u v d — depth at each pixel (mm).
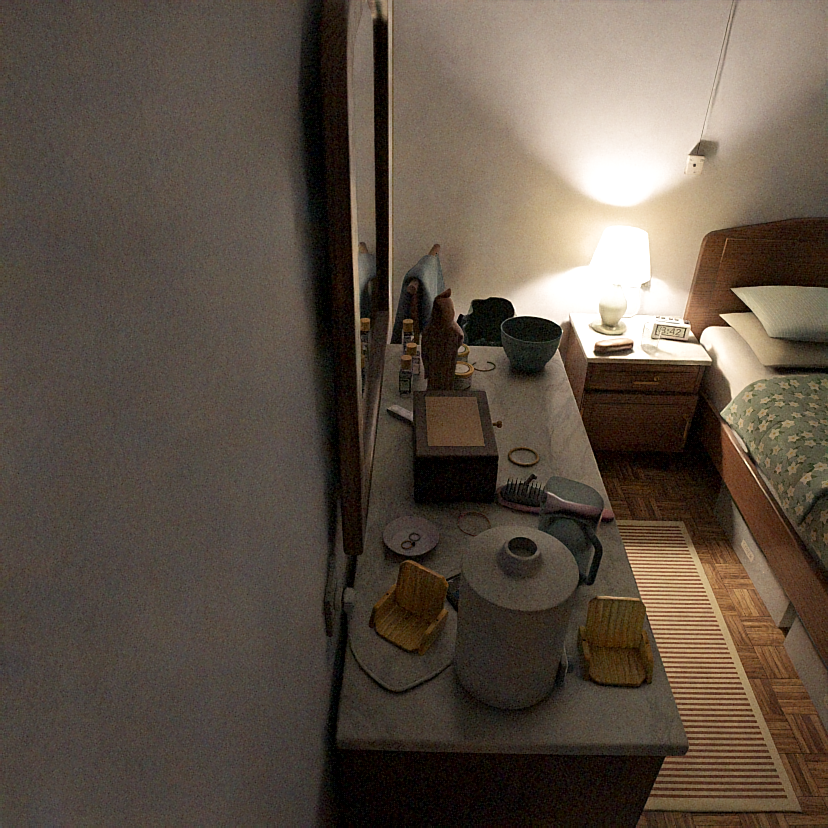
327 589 941
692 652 2087
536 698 961
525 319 1849
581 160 2534
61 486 235
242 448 480
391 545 1239
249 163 478
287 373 638
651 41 2309
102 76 255
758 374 2443
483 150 2523
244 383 482
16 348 206
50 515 228
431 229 2692
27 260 210
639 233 2577
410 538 1255
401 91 2417
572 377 2824
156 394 320
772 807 1685
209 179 390
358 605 1132
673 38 2302
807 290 2580
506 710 973
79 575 248
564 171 2558
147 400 309
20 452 209
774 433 2115
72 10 230
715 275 2703
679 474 2849
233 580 463
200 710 395
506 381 1759
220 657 435
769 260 2655
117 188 272
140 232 296
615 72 2366
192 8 350
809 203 2598
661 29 2288
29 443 214
